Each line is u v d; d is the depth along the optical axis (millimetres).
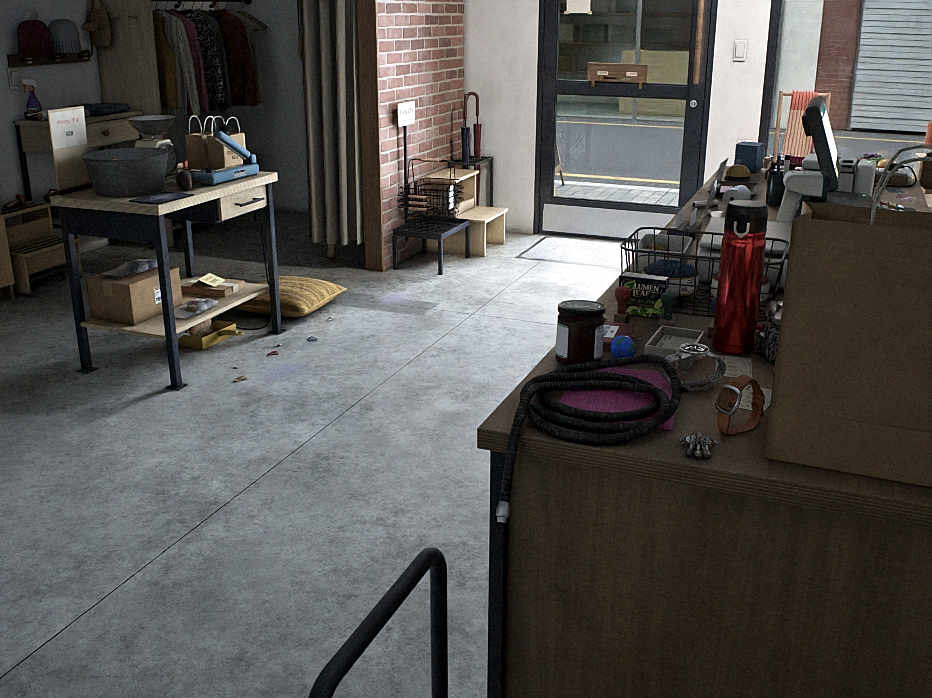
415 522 2713
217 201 3783
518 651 1328
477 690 2035
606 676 1283
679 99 5600
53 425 3330
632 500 1180
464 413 3449
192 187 3744
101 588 2384
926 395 1024
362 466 3045
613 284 1846
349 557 2536
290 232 6251
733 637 1188
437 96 5702
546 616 1289
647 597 1217
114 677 2060
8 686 2023
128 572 2455
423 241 5682
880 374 1039
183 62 5627
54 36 5104
